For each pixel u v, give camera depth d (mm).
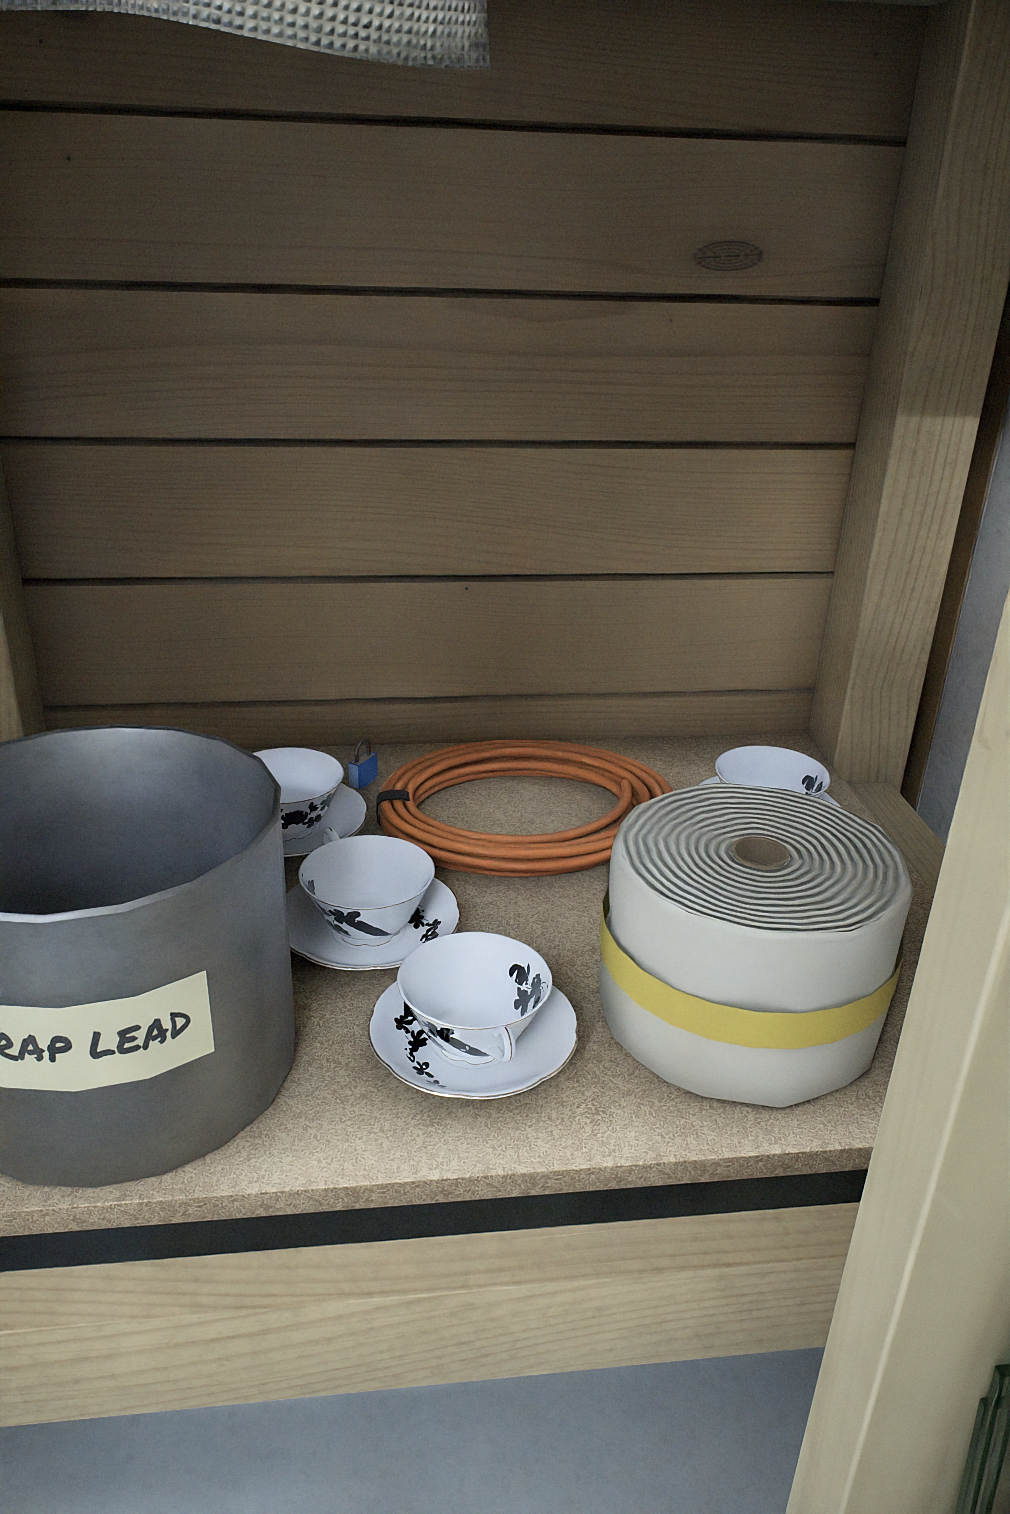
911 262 882
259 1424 690
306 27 204
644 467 982
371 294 894
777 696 1101
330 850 807
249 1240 805
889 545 963
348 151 846
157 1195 601
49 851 713
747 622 1061
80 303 870
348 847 814
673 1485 666
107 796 714
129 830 729
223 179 844
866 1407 200
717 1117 664
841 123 879
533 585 1018
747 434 980
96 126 819
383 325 904
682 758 1059
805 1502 230
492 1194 628
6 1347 555
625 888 671
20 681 939
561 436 961
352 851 815
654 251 904
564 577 1023
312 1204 614
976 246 861
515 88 841
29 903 719
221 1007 594
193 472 937
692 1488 665
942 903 169
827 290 934
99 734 695
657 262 908
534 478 975
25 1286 572
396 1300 574
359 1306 573
